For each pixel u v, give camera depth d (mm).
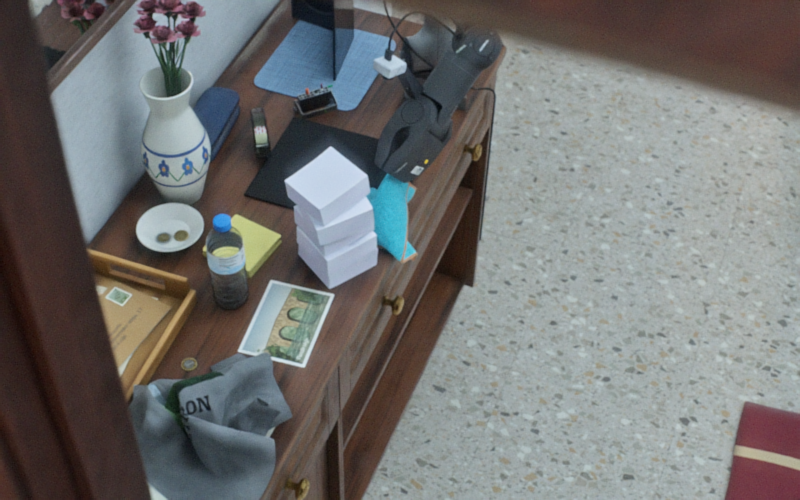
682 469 2619
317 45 2300
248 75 2237
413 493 2559
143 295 1852
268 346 1809
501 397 2737
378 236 1926
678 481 2597
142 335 1799
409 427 2674
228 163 2075
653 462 2629
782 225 3138
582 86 3494
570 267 3013
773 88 302
